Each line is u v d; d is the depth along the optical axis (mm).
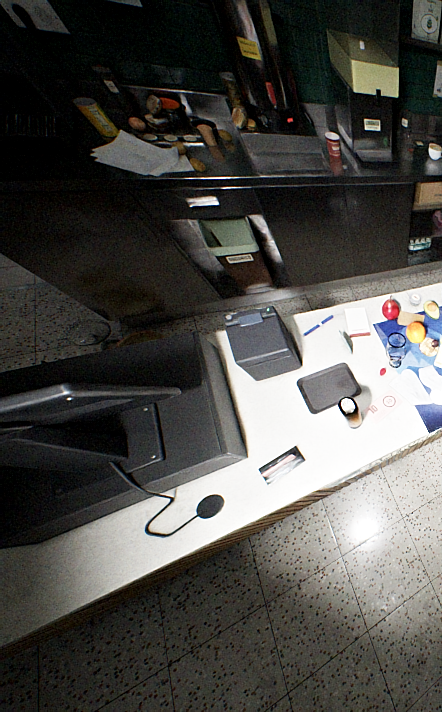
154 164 1112
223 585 1216
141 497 565
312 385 799
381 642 1261
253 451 684
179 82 1229
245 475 656
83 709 977
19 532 456
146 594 1145
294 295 2017
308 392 786
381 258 2033
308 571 1313
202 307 1738
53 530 503
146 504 586
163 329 1674
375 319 973
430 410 859
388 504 1538
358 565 1373
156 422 570
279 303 1972
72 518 499
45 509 477
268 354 685
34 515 470
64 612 490
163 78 1199
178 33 1123
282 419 737
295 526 1382
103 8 1006
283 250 1604
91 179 1004
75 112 1140
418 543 1486
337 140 1400
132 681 1033
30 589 492
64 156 1020
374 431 785
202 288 1563
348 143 1510
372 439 773
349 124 1397
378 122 1430
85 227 1107
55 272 1183
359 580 1347
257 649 1152
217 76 1266
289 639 1190
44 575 504
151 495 581
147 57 1136
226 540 951
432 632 1324
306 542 1363
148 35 1095
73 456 448
